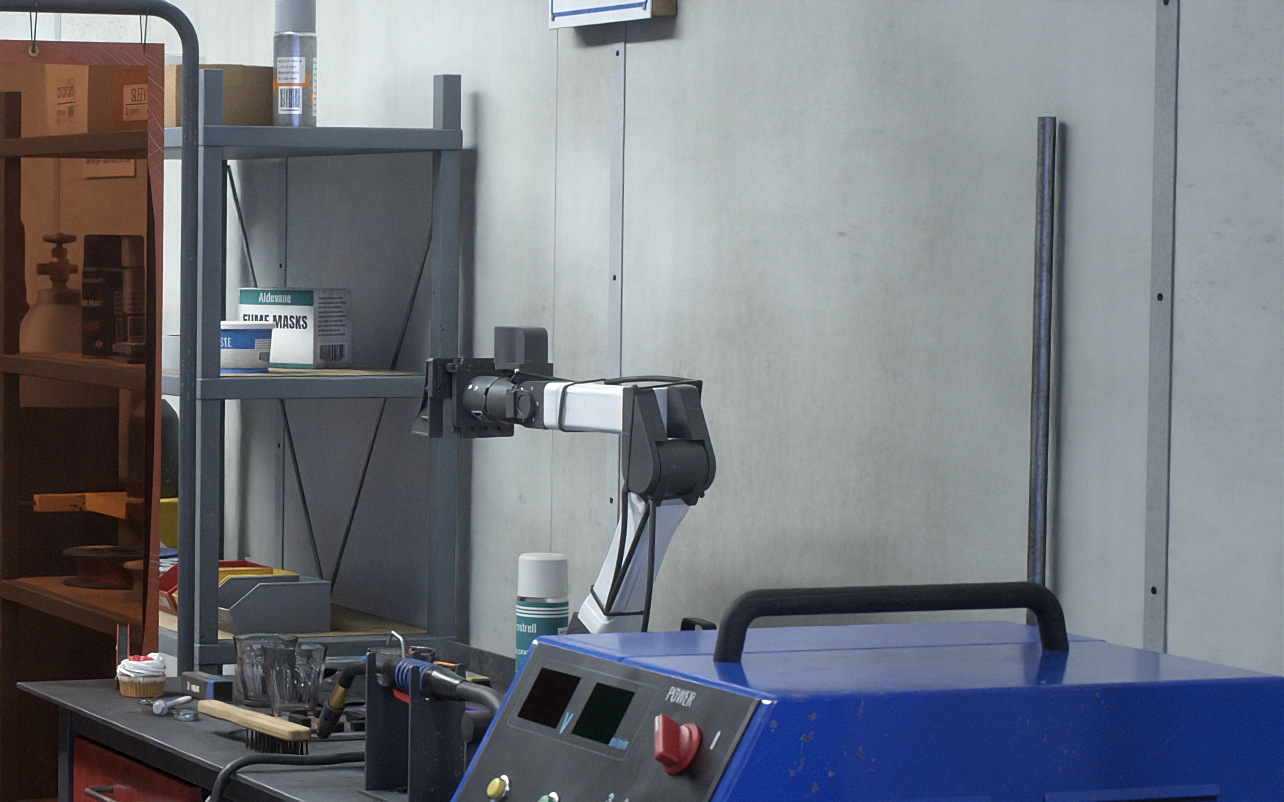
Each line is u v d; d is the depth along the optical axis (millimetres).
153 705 4501
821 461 4291
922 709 2626
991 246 3939
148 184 4955
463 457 5271
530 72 5045
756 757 2583
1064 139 3805
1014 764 2653
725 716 2626
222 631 5253
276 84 5393
